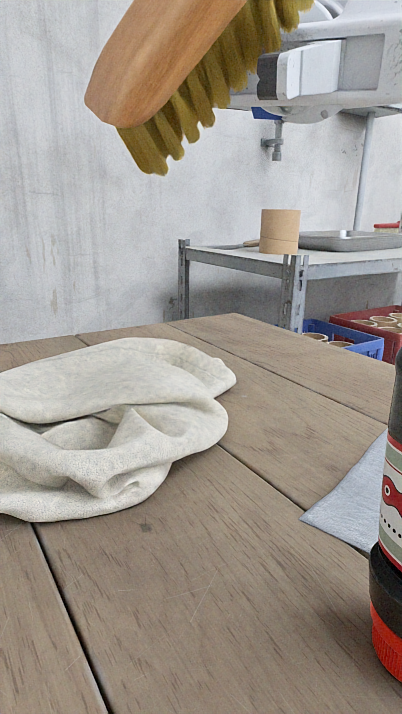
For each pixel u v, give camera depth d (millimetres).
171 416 342
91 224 1175
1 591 228
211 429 352
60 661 194
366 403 456
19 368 408
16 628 209
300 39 227
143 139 212
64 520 279
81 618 214
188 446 313
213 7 180
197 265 1388
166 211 1281
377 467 341
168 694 182
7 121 1011
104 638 205
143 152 226
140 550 256
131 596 226
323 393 479
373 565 190
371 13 253
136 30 178
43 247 1126
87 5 1036
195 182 1306
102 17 1059
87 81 1078
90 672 191
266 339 670
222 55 213
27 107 1025
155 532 271
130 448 282
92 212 1168
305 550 259
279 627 212
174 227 1309
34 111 1035
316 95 237
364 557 256
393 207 1823
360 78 230
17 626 210
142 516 284
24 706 177
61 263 1160
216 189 1351
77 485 294
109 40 185
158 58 181
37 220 1101
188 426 332
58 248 1146
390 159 1734
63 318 1203
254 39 208
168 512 288
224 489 313
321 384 503
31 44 997
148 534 269
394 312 1809
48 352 592
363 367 560
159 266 1317
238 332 704
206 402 393
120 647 201
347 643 205
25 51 995
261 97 208
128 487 290
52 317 1186
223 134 1314
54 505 272
